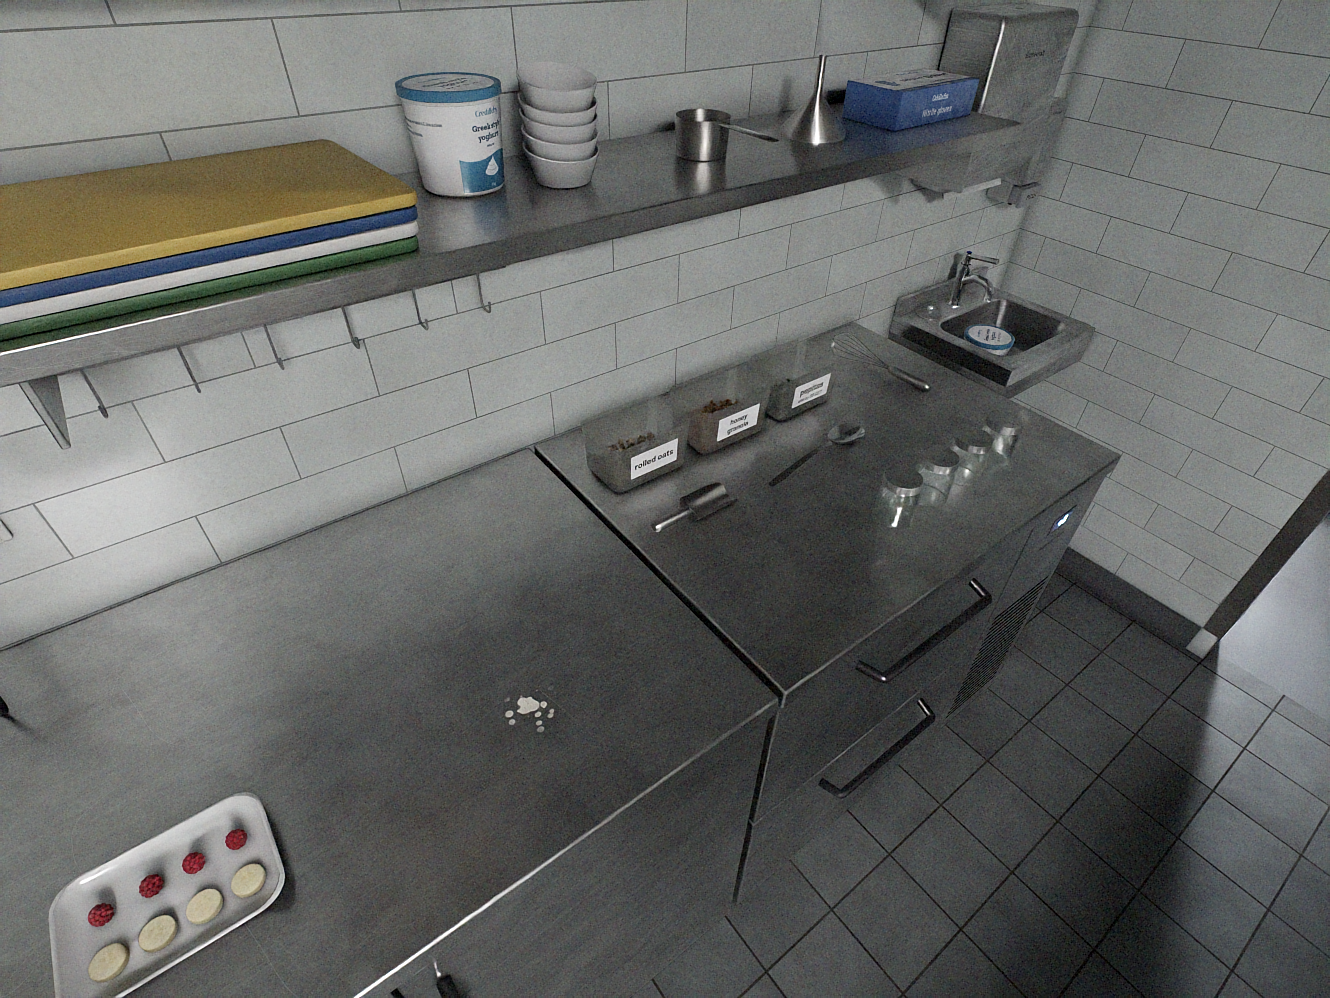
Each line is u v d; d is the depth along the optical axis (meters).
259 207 0.682
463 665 0.972
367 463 1.170
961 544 1.183
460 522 1.193
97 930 0.710
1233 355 1.777
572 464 1.322
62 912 0.715
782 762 1.128
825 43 1.287
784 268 1.543
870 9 1.309
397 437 1.179
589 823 0.811
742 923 1.549
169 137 0.796
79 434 0.896
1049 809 1.764
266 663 0.966
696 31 1.120
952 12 1.430
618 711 0.923
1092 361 2.060
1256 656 2.147
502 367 1.232
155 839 0.767
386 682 0.948
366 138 0.917
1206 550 2.006
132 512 0.985
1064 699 2.012
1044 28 1.440
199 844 0.776
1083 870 1.653
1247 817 1.761
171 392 0.935
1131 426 2.042
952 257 1.937
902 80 1.247
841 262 1.653
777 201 1.423
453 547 1.147
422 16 0.883
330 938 0.715
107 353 0.615
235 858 0.766
